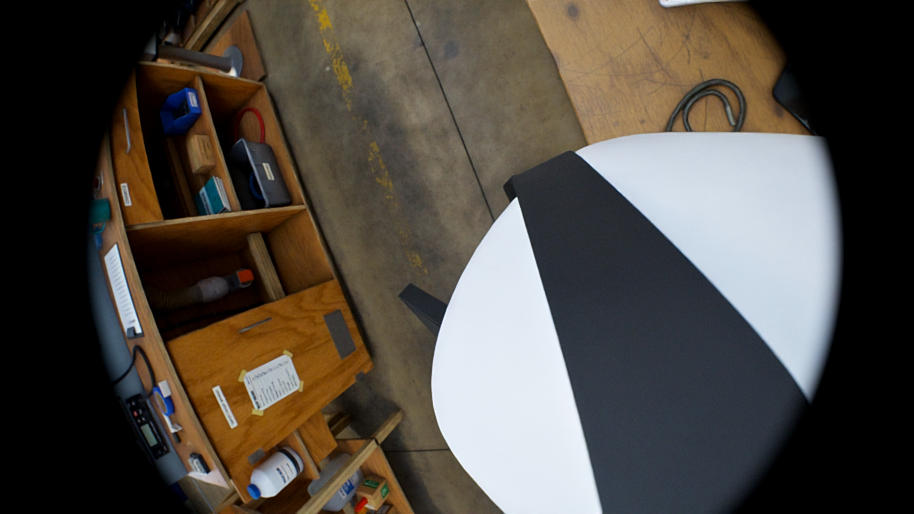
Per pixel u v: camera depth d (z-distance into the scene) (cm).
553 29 37.1
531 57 118.5
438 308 6.5
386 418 182.7
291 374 126.2
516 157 127.9
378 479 155.6
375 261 163.8
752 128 31.3
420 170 144.7
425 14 130.1
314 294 148.9
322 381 137.4
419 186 146.4
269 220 156.5
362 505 143.8
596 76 36.4
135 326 93.0
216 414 97.4
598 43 35.6
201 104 131.0
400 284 160.7
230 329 111.3
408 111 141.5
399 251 157.2
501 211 134.3
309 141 165.7
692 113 33.4
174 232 113.7
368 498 146.8
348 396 191.2
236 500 127.2
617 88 35.9
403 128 144.0
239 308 178.0
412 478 185.3
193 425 89.2
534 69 119.0
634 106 35.6
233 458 96.5
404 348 167.4
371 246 163.0
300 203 164.2
